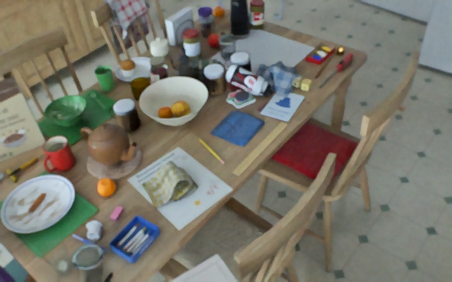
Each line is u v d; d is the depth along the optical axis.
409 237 2.041
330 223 1.797
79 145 1.575
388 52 3.164
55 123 1.607
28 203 1.375
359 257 1.986
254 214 1.657
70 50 3.173
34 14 2.850
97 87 1.833
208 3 3.973
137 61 1.931
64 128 1.643
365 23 3.488
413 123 2.600
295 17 3.653
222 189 1.368
